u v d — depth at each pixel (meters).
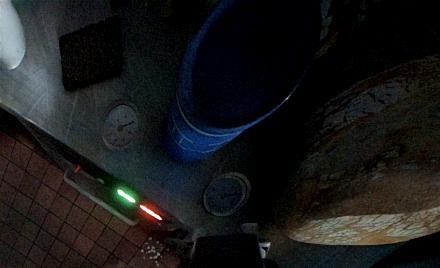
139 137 0.249
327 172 0.171
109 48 0.221
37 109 0.267
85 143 0.266
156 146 0.247
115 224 1.144
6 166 1.196
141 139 0.249
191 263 0.091
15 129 1.113
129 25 0.218
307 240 0.210
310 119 0.197
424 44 0.174
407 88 0.138
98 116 0.252
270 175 0.229
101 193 0.605
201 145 0.189
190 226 0.267
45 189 1.180
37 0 0.230
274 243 0.249
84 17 0.225
